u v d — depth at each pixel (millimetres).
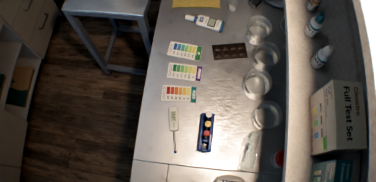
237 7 1123
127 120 1885
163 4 1120
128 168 1787
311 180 530
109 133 1854
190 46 1062
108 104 1915
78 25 1314
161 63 1040
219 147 952
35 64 1884
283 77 1034
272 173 928
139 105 1918
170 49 1056
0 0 1242
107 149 1821
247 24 1099
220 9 1117
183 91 1008
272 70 1041
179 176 920
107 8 1156
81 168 1774
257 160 940
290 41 632
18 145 1633
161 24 1091
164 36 1074
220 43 1070
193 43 1067
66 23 2114
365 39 286
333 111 464
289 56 620
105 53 2032
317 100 542
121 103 1920
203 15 1107
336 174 434
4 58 1574
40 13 1750
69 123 1866
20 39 1577
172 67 1035
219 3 1123
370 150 255
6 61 1567
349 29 651
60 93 1931
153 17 2130
